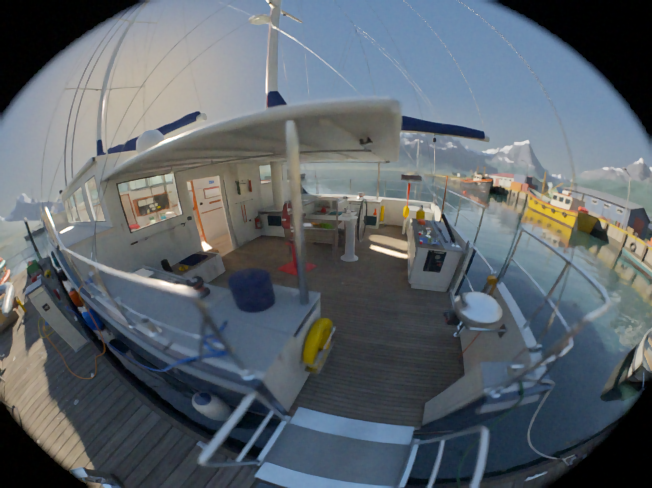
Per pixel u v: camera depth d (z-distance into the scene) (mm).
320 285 3211
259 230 5442
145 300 1427
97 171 1546
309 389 1557
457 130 2813
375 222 5618
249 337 1141
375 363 1814
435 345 1945
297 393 1485
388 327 2295
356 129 1061
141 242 2480
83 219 2712
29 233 6869
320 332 1409
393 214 6068
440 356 1787
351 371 1742
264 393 887
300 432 1122
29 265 2711
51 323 1124
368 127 984
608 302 289
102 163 1535
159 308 1345
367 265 3789
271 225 5159
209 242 5192
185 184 2997
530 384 571
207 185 4726
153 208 6435
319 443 1018
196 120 3525
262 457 825
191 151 1258
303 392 1525
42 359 920
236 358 764
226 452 850
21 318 1331
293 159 913
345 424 1189
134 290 1557
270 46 2490
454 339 1981
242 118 797
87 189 1934
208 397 1255
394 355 1889
